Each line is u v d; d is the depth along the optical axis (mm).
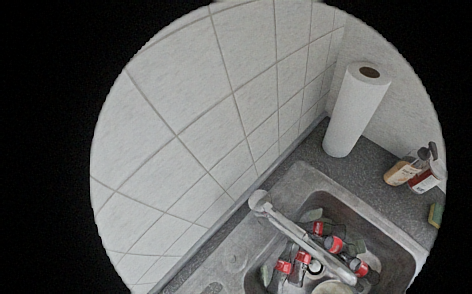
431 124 337
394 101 381
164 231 277
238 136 289
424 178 374
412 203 414
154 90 141
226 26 153
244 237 415
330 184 462
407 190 433
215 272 380
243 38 178
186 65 150
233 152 306
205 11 124
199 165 255
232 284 365
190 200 288
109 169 145
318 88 430
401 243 369
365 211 418
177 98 165
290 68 284
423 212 398
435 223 360
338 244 452
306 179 475
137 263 260
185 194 268
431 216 373
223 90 206
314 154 515
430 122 337
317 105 500
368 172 471
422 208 404
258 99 271
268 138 380
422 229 378
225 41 164
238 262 381
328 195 468
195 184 274
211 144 249
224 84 201
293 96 354
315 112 523
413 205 412
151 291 345
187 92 170
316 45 298
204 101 194
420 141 396
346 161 494
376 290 430
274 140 411
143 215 218
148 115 150
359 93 298
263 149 394
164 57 129
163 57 128
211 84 187
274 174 494
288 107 367
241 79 217
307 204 534
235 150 307
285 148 505
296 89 346
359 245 502
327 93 506
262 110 298
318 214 562
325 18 260
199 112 198
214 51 163
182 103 173
